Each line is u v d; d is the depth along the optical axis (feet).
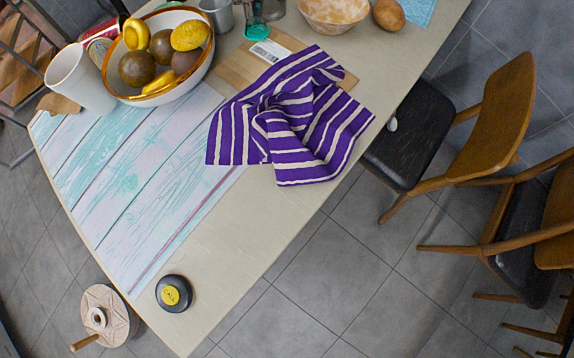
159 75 1.323
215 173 1.303
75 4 4.062
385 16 1.440
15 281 3.148
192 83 1.244
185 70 1.240
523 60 1.486
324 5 1.600
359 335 3.203
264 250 1.209
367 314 3.288
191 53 1.219
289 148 1.182
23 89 4.156
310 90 1.179
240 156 1.324
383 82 1.473
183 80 1.160
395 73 1.496
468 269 3.433
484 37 2.093
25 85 4.189
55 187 1.271
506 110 1.509
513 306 3.213
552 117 2.027
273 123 1.166
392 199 3.740
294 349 3.148
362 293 3.373
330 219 3.657
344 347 3.155
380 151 2.346
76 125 1.385
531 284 1.964
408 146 2.357
